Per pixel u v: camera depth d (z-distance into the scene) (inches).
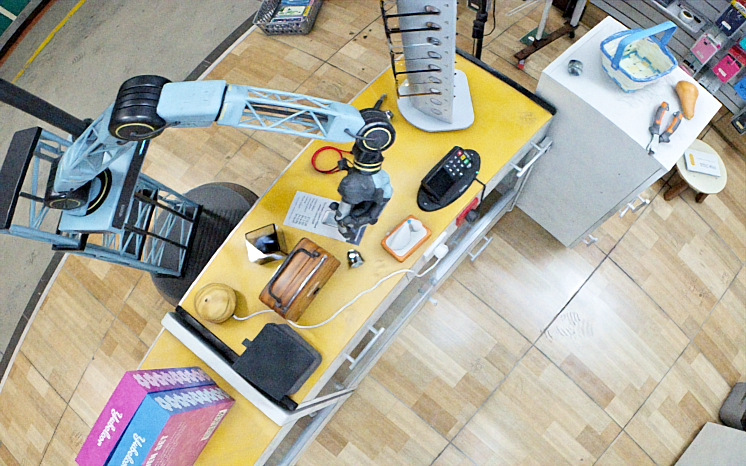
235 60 81.19
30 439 100.96
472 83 44.10
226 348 51.37
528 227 85.00
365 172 37.96
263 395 51.70
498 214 76.05
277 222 48.87
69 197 38.77
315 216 48.47
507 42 76.63
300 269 44.92
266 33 78.38
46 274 93.17
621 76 35.29
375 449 94.85
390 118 44.89
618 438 90.80
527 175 64.68
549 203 70.55
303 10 76.20
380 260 48.94
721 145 76.35
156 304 92.86
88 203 43.89
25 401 99.33
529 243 85.58
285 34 78.99
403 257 47.56
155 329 93.82
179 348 52.15
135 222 63.79
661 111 37.12
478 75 43.81
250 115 31.79
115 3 76.99
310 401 57.86
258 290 50.39
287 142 84.89
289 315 46.85
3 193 35.81
